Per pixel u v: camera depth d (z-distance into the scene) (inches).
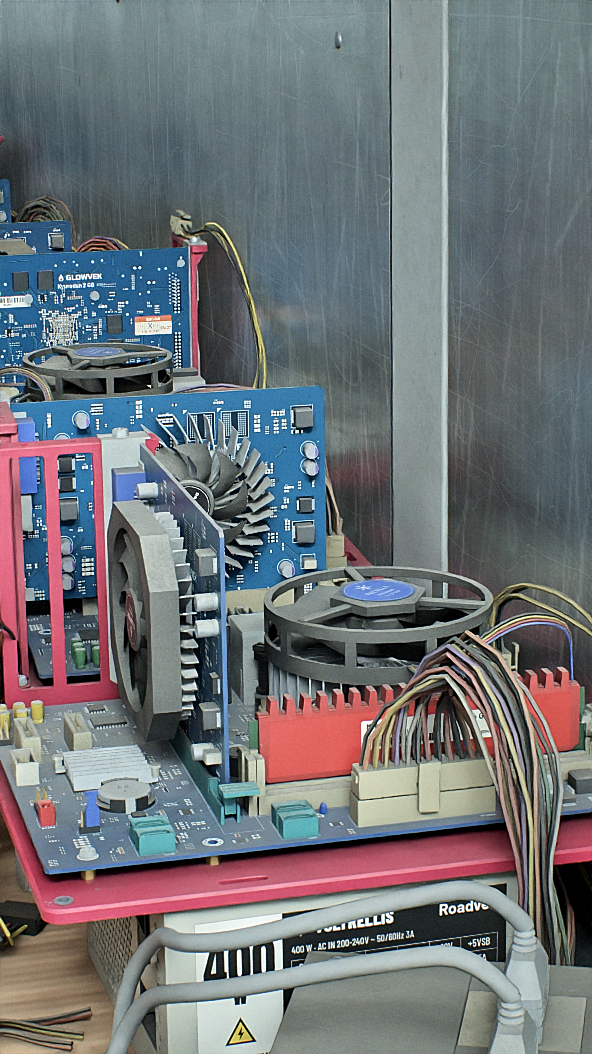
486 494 42.75
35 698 39.28
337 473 51.72
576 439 38.45
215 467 43.26
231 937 29.95
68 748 37.23
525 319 40.16
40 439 42.60
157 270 60.06
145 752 37.01
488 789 34.30
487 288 41.80
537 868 32.66
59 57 78.89
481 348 42.35
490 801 34.35
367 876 33.06
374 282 48.02
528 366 40.22
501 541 42.21
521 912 30.31
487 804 34.35
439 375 44.55
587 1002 31.29
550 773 35.00
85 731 36.71
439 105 43.26
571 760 35.67
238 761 34.80
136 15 67.09
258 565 44.09
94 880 32.97
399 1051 30.05
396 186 46.03
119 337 60.26
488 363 42.07
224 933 30.04
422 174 44.50
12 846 43.40
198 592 34.90
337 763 34.95
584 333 37.74
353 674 35.69
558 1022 30.75
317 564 44.33
